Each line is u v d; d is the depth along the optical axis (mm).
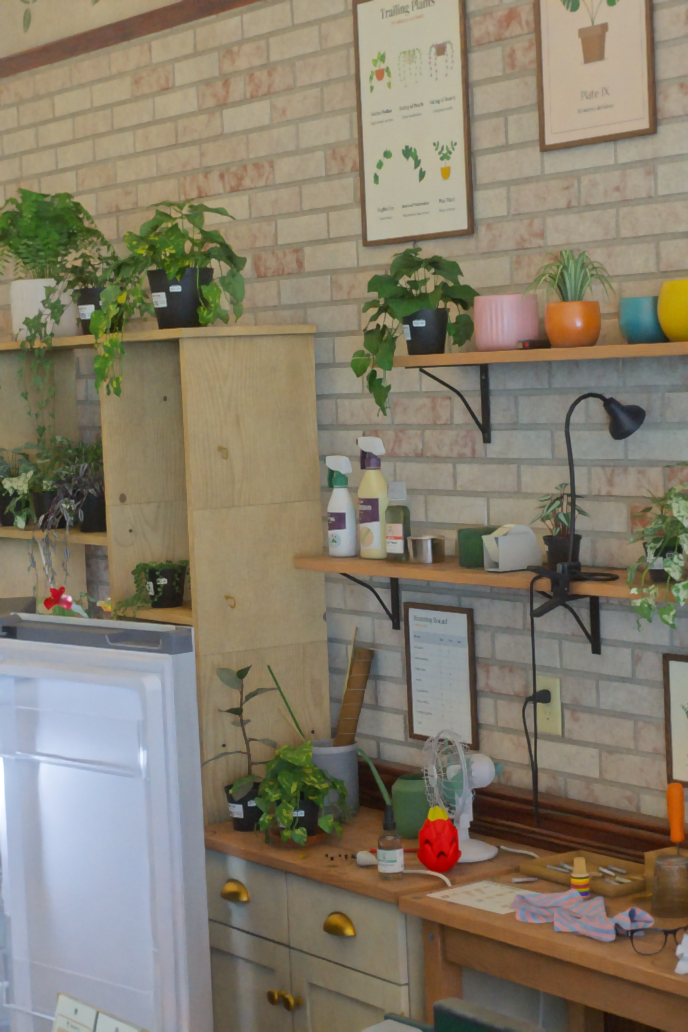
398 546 4614
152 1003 3891
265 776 4945
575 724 4403
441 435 4694
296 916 4465
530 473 4460
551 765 4474
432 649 4767
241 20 5220
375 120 4794
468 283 4581
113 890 4026
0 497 5680
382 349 4369
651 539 3862
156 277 4963
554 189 4334
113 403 5122
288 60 5070
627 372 4201
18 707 4191
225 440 4861
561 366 4358
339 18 4893
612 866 4221
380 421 4873
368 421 4910
